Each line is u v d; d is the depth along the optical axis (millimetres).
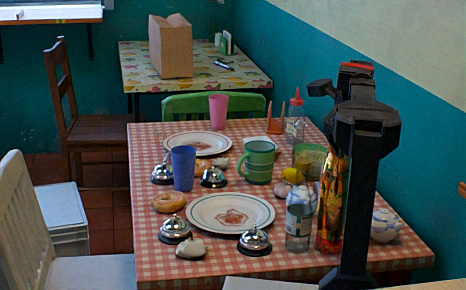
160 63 2828
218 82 2802
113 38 3711
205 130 2171
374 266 1373
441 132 1394
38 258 1791
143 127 2186
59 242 2151
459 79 1305
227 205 1605
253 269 1323
